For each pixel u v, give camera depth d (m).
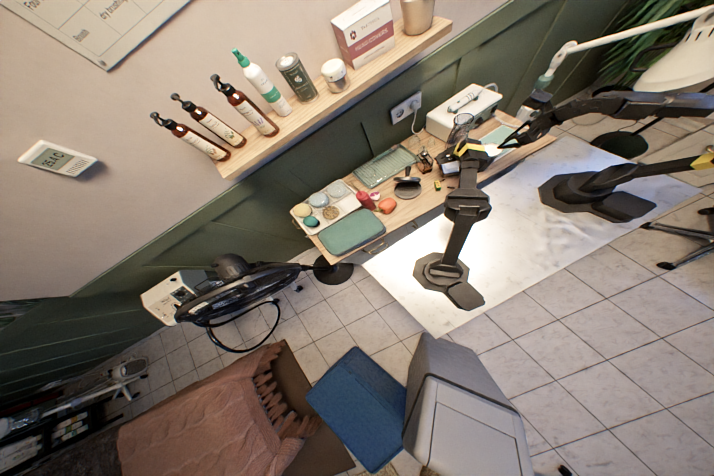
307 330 1.669
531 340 1.240
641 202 0.606
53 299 0.951
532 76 1.027
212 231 0.941
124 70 0.390
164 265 1.017
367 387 1.155
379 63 0.506
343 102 0.528
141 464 1.100
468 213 0.454
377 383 1.257
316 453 1.411
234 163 0.568
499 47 0.770
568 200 0.681
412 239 0.829
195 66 0.431
